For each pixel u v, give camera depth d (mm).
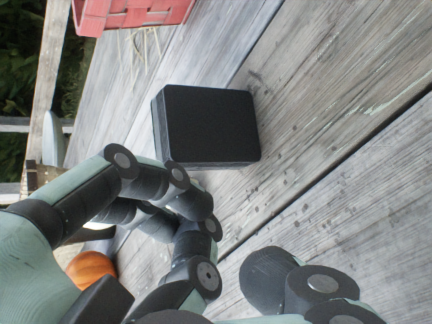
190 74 481
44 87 3390
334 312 105
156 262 582
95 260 723
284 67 333
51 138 2813
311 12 305
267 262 154
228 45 407
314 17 302
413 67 234
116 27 456
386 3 249
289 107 328
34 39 4281
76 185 187
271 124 348
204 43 451
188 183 255
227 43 409
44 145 2839
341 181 281
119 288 145
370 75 260
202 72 455
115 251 761
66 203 177
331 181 289
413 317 235
